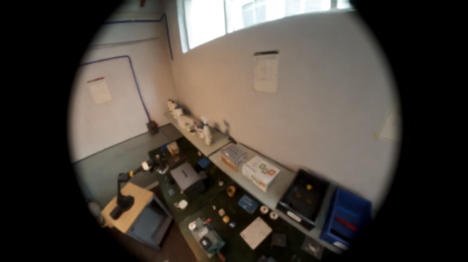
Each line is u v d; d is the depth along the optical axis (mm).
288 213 423
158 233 1136
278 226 769
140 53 1237
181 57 1218
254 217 854
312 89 453
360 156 385
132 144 1509
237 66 703
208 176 1264
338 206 409
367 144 354
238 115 879
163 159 1517
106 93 1106
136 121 1473
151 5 1037
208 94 1080
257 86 656
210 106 1136
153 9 1075
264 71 586
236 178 642
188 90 1391
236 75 739
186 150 1695
